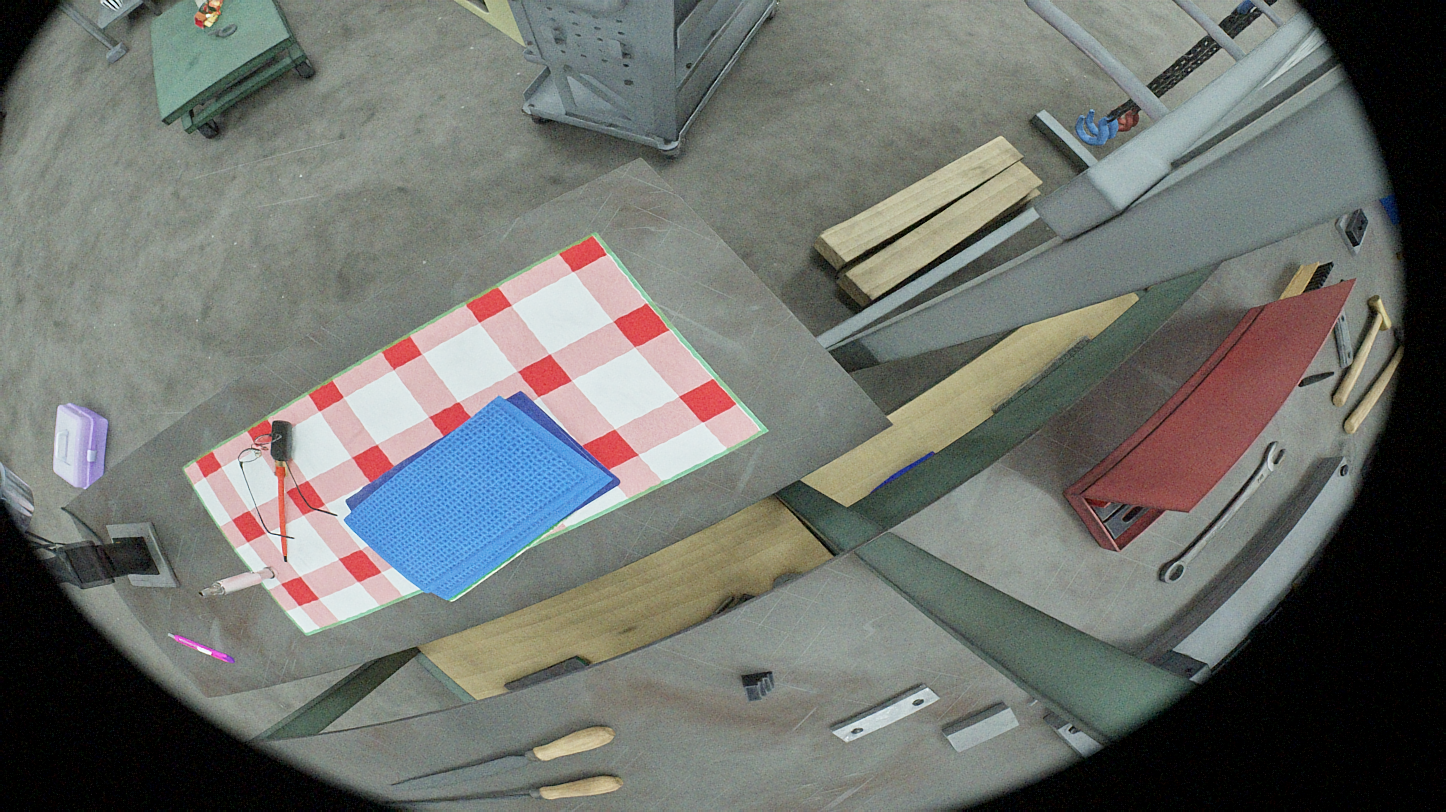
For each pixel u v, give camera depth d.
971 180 1.385
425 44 1.719
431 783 0.411
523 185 1.577
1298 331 0.414
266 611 0.603
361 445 0.672
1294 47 0.295
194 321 1.487
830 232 1.350
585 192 0.754
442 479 0.644
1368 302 0.562
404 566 0.614
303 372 0.696
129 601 0.584
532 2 1.008
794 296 1.495
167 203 1.593
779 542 1.146
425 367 0.698
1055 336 1.250
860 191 1.567
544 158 1.597
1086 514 0.492
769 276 1.509
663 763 0.439
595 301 0.717
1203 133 0.262
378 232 1.548
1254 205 0.172
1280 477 0.504
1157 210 0.230
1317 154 0.127
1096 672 0.158
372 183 1.587
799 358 0.699
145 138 1.673
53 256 1.556
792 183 1.573
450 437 0.649
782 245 1.529
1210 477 0.343
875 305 1.122
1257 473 0.503
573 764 0.437
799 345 0.703
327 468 0.664
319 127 1.645
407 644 0.601
